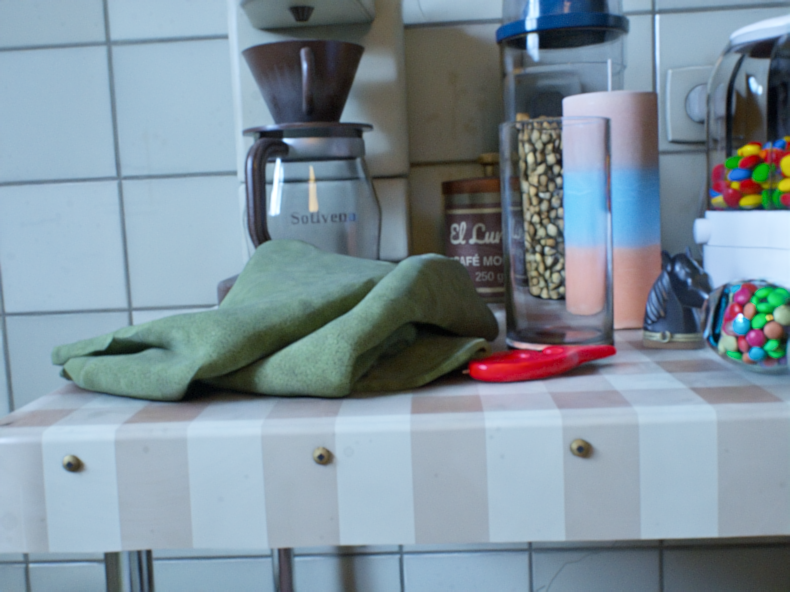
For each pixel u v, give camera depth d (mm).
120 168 978
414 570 1010
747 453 405
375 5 824
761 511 407
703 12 929
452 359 481
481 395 454
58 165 979
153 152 972
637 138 626
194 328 471
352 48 726
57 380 1006
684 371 489
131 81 965
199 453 418
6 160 981
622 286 636
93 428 425
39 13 962
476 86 947
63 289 995
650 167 634
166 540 420
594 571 1000
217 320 468
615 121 624
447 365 480
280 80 719
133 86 965
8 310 1000
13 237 991
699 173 946
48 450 421
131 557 480
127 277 991
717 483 407
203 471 418
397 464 413
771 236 554
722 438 405
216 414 440
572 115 644
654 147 637
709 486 407
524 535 414
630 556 996
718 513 409
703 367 497
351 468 414
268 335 469
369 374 483
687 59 934
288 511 418
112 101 970
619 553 996
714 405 413
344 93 743
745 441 404
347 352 451
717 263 594
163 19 955
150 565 490
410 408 433
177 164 972
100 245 987
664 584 999
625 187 629
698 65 934
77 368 490
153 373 464
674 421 406
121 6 956
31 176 982
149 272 987
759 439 404
